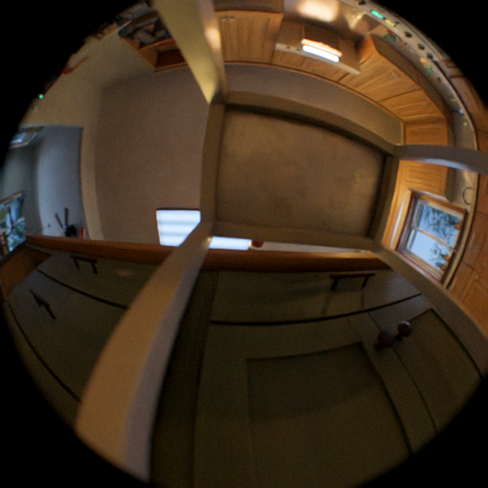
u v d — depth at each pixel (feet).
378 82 2.340
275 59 2.772
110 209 5.474
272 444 0.225
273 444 0.225
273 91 4.316
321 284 1.098
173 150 4.959
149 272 1.009
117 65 1.673
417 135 3.376
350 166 0.979
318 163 0.965
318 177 1.006
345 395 0.383
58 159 3.380
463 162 0.259
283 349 0.612
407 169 4.504
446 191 2.767
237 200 1.033
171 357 0.544
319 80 4.049
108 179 4.898
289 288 1.040
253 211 1.073
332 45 1.646
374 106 4.415
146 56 1.752
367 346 0.580
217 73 0.386
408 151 0.690
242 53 2.526
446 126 1.710
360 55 1.653
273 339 0.663
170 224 5.843
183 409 0.333
